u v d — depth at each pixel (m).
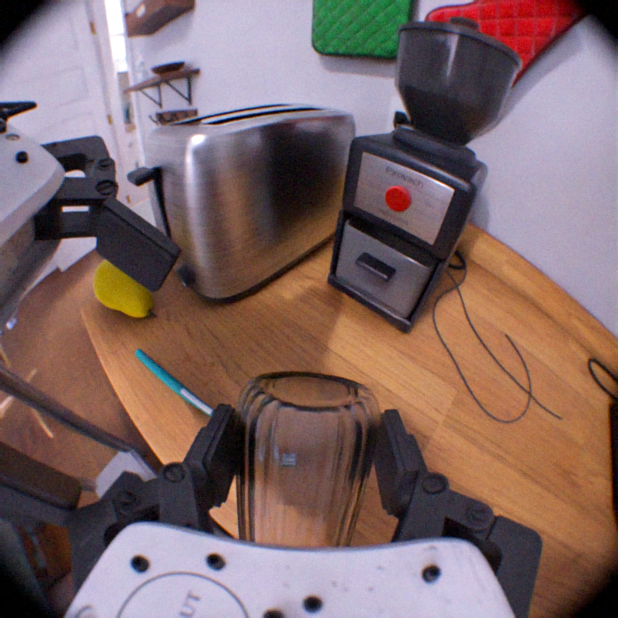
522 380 0.251
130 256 0.087
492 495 0.164
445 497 0.059
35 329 1.143
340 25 0.247
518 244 0.344
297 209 0.277
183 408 0.213
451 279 0.359
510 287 0.368
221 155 0.173
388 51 0.249
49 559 0.361
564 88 0.146
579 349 0.288
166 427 0.198
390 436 0.091
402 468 0.074
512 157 0.268
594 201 0.200
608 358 0.251
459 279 0.362
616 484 0.127
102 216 0.071
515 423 0.214
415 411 0.229
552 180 0.239
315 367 0.255
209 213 0.204
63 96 0.792
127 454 0.730
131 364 0.233
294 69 0.388
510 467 0.181
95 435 0.572
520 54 0.140
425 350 0.276
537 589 0.087
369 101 0.363
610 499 0.123
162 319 0.275
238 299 0.303
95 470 0.741
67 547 0.457
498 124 0.250
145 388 0.219
